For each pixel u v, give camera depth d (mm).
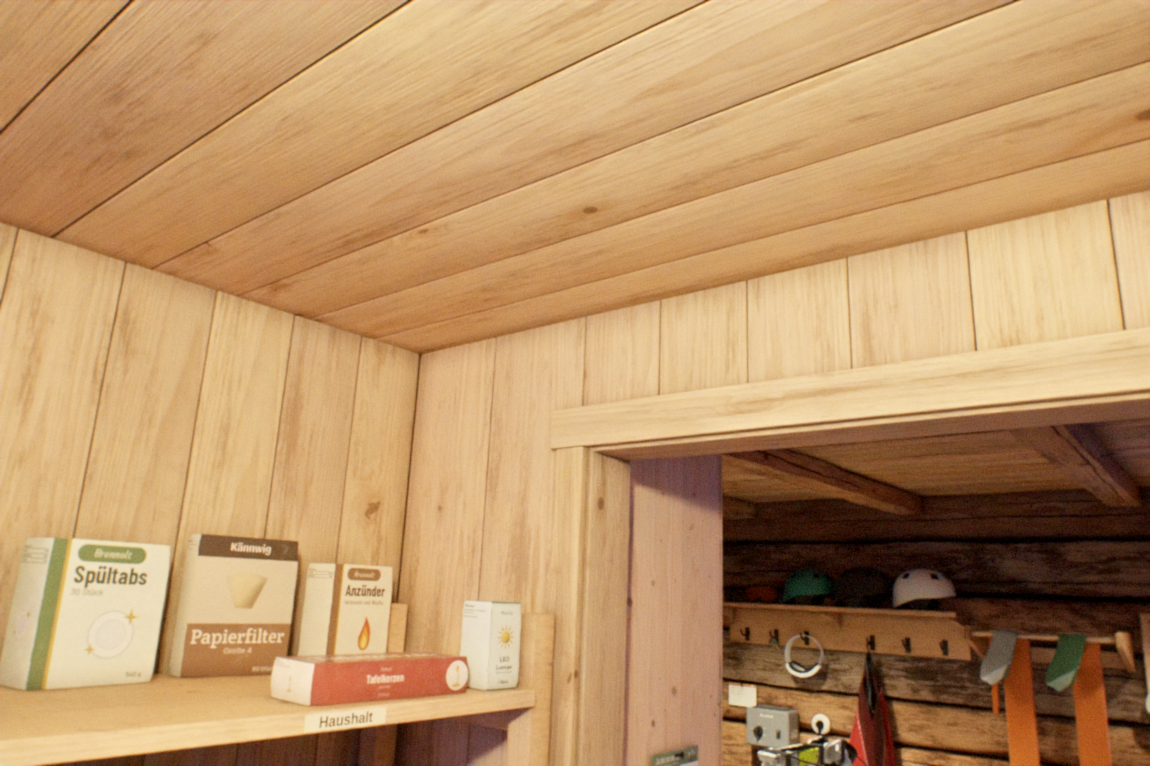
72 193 930
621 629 1216
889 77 665
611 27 620
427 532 1411
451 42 644
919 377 915
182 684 997
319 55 666
